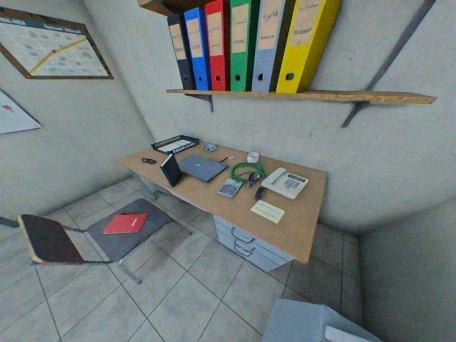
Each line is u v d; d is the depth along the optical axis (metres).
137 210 0.948
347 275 0.930
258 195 0.646
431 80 0.476
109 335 0.720
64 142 1.269
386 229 0.921
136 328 0.740
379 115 0.601
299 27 0.390
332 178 0.914
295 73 0.462
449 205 0.654
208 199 0.697
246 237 0.661
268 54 0.467
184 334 0.720
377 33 0.471
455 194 0.642
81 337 0.715
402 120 0.575
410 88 0.511
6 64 0.902
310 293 0.854
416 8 0.410
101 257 1.042
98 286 0.894
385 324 0.645
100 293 0.864
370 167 0.753
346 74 0.572
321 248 1.081
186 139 1.391
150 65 1.090
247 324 0.748
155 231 0.827
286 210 0.633
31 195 1.252
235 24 0.460
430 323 0.513
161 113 1.442
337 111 0.667
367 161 0.741
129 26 0.957
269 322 0.694
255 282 0.903
